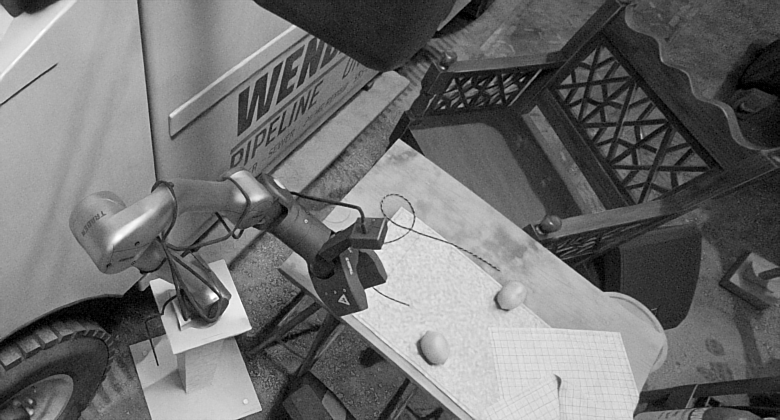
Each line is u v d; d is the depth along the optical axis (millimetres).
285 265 902
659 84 1128
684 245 1505
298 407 1218
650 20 2395
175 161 820
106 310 1722
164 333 1691
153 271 573
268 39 750
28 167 540
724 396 1612
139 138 685
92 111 558
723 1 2452
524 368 826
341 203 559
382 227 553
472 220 948
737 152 1018
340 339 1689
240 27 659
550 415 792
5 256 627
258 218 606
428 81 1342
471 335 850
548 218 1039
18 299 733
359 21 324
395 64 344
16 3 409
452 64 1302
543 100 1460
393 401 1609
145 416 1589
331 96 1250
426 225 935
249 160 1109
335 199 1902
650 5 2441
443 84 1333
